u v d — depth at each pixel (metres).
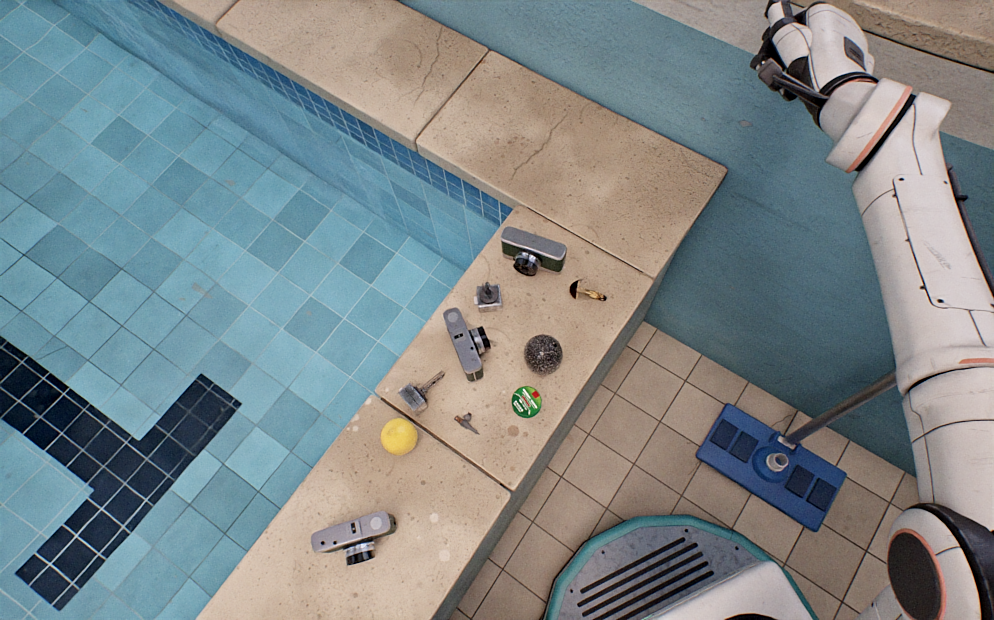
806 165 1.105
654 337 1.986
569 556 1.776
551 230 1.188
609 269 1.152
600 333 1.109
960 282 0.526
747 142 1.141
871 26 0.853
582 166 1.233
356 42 1.380
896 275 0.550
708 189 1.196
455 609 1.748
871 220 0.593
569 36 1.192
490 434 1.059
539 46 1.263
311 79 1.354
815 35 0.751
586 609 1.490
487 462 1.043
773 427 1.866
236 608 0.990
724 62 1.033
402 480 1.041
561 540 1.792
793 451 1.774
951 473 0.475
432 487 1.034
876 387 1.353
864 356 1.462
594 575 1.514
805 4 0.878
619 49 1.143
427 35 1.374
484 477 1.035
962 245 0.546
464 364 1.035
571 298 1.137
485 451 1.049
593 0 1.090
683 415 1.894
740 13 0.947
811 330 1.501
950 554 0.447
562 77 1.295
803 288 1.388
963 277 0.528
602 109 1.277
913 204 0.568
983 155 0.916
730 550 1.515
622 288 1.137
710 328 1.785
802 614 0.922
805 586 1.715
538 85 1.309
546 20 1.194
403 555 1.000
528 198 1.216
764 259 1.385
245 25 1.416
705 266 1.543
